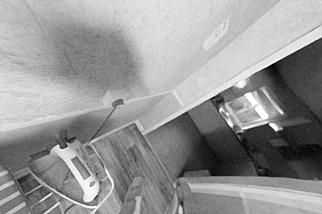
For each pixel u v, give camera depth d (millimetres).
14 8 133
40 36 159
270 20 645
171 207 1394
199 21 322
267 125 2752
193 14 282
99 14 168
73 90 279
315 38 589
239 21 510
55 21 152
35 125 337
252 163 2545
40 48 170
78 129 562
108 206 999
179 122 2654
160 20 236
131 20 200
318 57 1398
